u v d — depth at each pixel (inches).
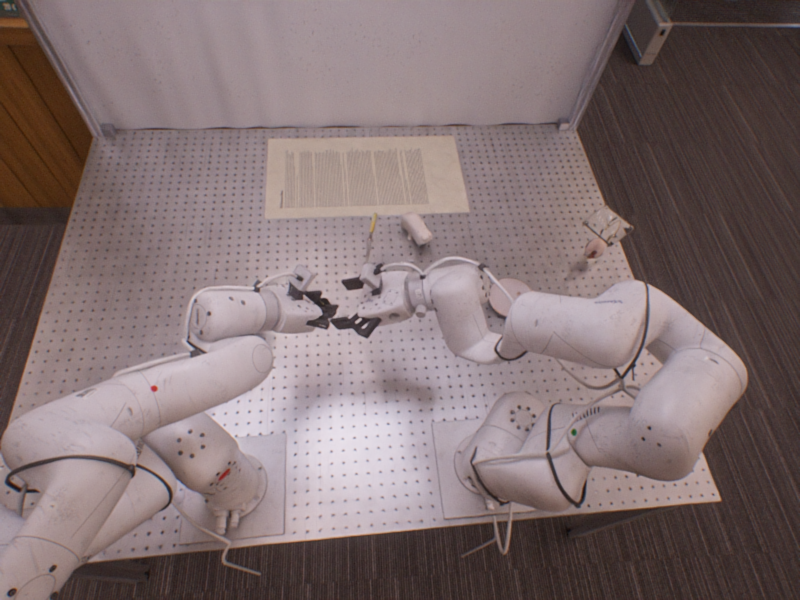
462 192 58.67
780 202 104.09
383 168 59.80
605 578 67.07
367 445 43.31
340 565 65.82
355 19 51.59
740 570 68.66
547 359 48.53
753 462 76.27
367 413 44.72
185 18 50.18
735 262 95.43
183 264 51.32
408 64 56.41
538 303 26.93
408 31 53.18
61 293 48.79
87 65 53.17
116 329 47.26
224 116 60.29
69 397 23.52
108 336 46.86
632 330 23.91
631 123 113.69
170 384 26.25
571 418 28.39
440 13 52.01
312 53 54.39
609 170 105.73
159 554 38.26
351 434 43.70
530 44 56.12
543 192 59.51
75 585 62.97
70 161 77.68
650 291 25.51
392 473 42.28
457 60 56.84
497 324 50.13
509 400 33.21
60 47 51.42
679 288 91.59
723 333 87.37
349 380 46.17
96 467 20.71
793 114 118.75
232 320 30.92
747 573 68.53
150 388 25.71
